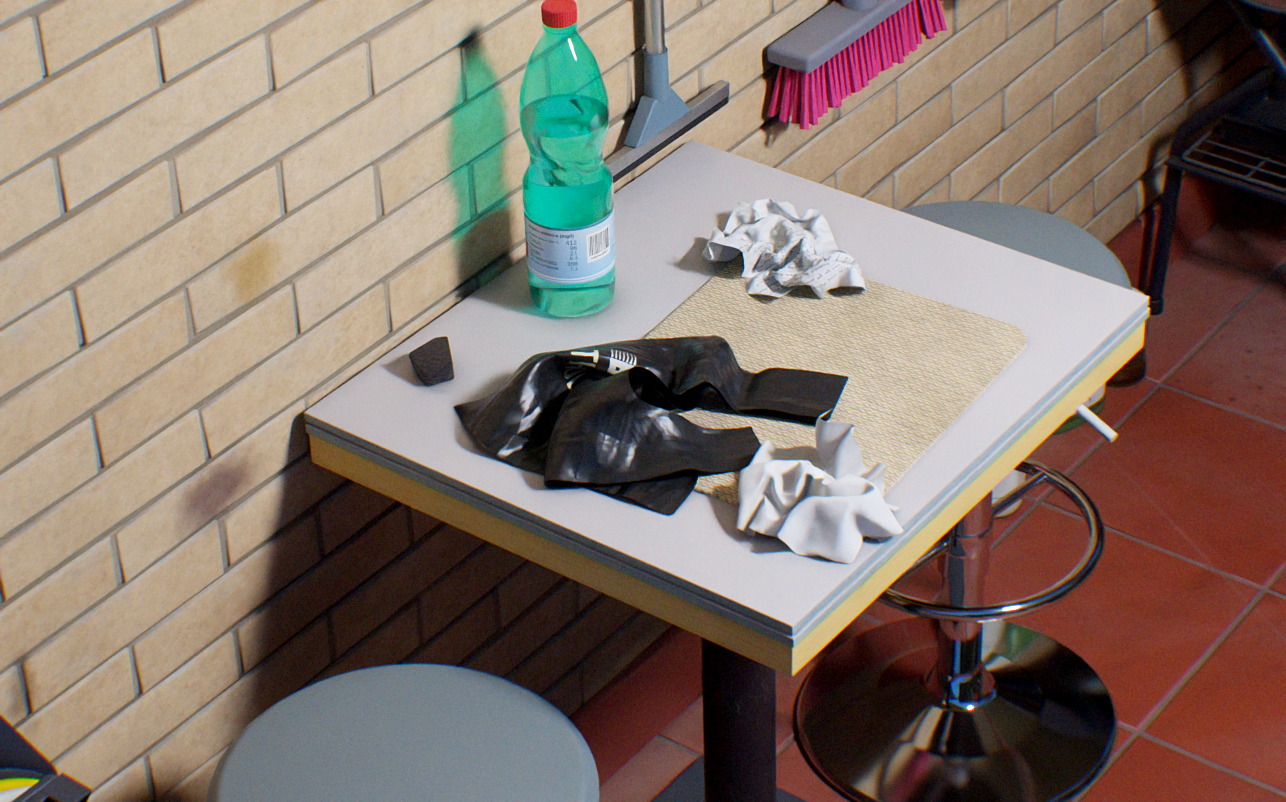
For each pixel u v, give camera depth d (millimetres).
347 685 2740
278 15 2679
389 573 3073
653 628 3544
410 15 2836
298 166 2763
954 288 2998
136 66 2550
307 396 2883
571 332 2960
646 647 3573
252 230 2739
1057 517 3946
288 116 2733
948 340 2913
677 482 2733
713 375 2813
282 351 2831
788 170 3479
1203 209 4487
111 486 2683
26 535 2611
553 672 3392
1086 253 3311
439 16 2867
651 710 3578
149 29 2551
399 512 3058
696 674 3641
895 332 2929
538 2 2991
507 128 3009
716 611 2610
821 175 3545
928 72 3685
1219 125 4248
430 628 3163
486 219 3028
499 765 2634
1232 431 4091
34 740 2700
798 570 2625
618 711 3515
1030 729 3541
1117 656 3700
